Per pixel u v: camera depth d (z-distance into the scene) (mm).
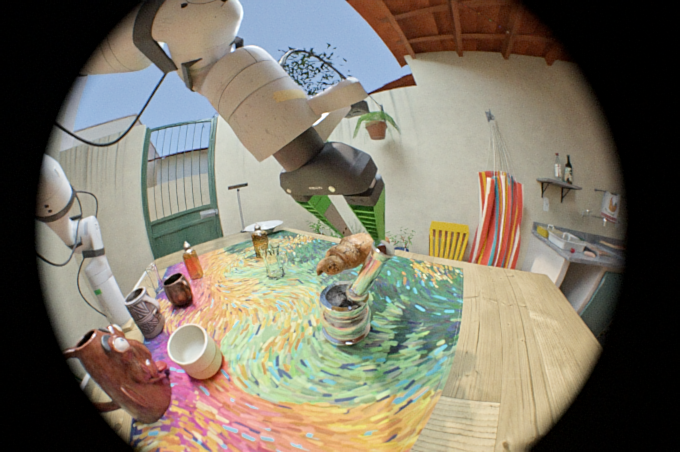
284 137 95
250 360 164
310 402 101
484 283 251
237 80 53
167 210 1453
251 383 117
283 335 235
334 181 121
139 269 480
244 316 274
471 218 911
